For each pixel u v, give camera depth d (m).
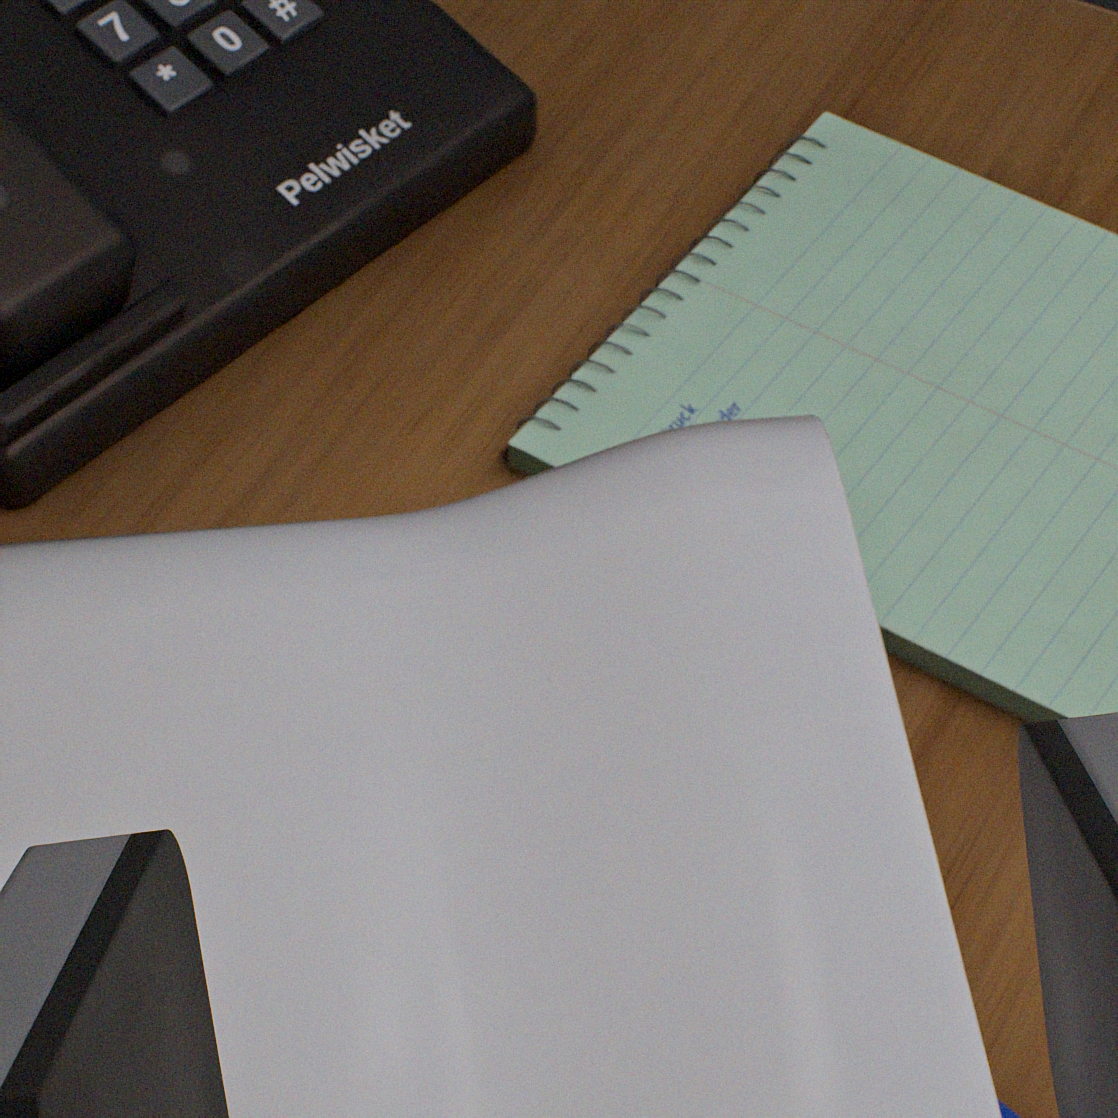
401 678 0.394
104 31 0.761
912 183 0.782
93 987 0.122
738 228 0.769
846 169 0.785
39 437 0.700
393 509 0.712
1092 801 0.127
